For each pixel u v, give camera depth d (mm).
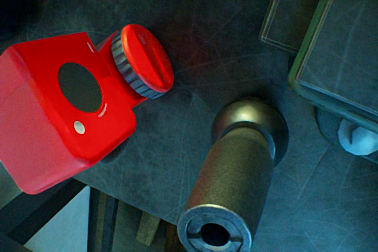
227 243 128
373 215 239
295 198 259
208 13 208
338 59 110
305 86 125
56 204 844
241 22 204
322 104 126
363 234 251
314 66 114
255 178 141
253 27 203
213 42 218
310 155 235
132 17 229
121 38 191
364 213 241
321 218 259
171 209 316
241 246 126
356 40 104
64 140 145
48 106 140
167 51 234
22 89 138
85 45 175
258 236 294
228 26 208
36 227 780
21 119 148
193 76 237
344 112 122
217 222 123
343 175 232
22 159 164
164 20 222
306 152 235
